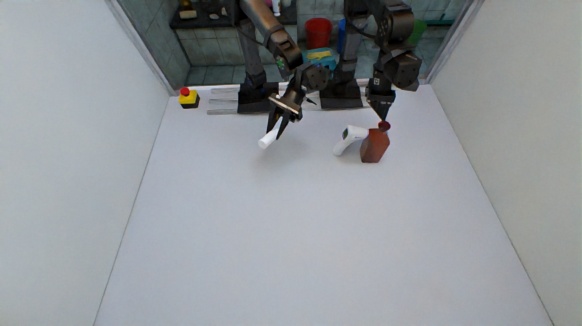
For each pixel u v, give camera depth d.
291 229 0.738
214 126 0.966
